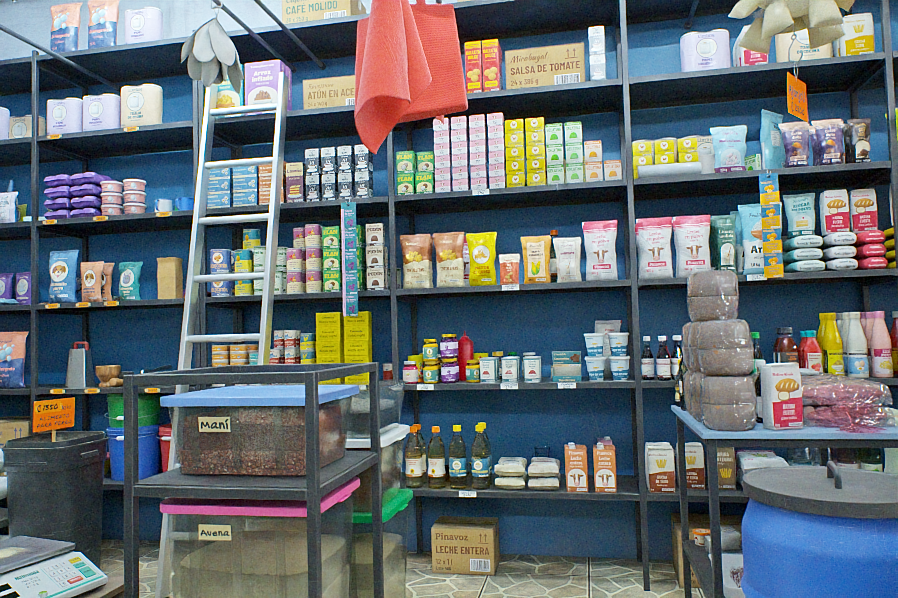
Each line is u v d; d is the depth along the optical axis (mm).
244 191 3370
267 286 3055
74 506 3042
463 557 3154
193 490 1613
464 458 3107
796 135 2876
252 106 3315
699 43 3012
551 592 2907
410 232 3554
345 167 3270
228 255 3414
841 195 2892
